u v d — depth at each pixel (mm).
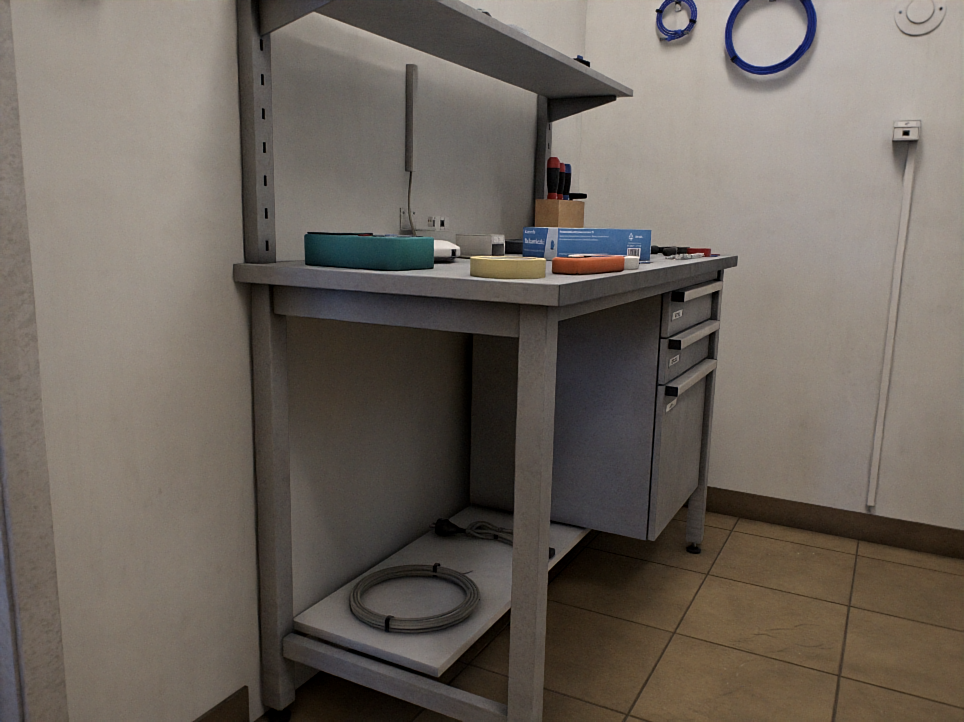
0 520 936
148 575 1138
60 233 965
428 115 1666
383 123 1528
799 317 2224
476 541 1711
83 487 1030
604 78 1860
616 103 2376
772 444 2311
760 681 1529
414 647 1283
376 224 1542
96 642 1072
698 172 2294
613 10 2339
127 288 1057
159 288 1103
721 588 1916
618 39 2344
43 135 933
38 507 962
